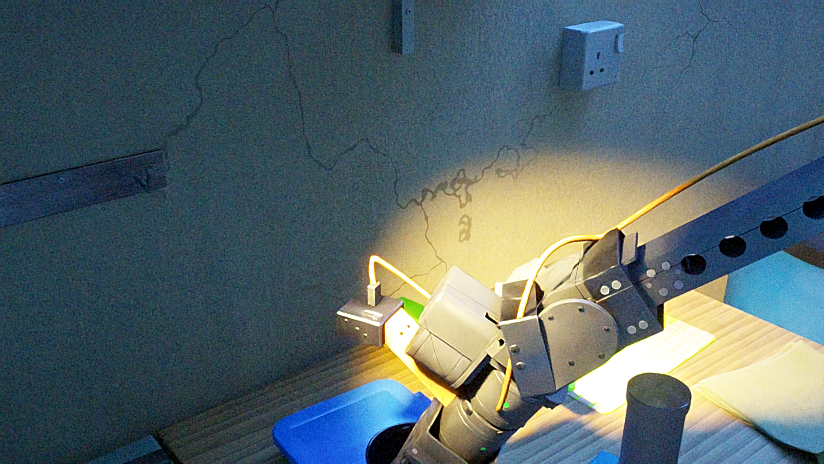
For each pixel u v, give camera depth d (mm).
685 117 1390
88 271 786
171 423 908
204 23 779
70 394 817
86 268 784
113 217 784
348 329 651
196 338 892
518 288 600
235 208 870
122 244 800
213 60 798
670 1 1252
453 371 598
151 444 864
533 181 1181
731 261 515
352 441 795
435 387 644
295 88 869
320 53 875
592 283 533
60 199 742
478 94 1050
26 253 742
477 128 1069
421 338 595
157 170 793
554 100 1151
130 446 861
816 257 1289
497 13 1024
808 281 1320
